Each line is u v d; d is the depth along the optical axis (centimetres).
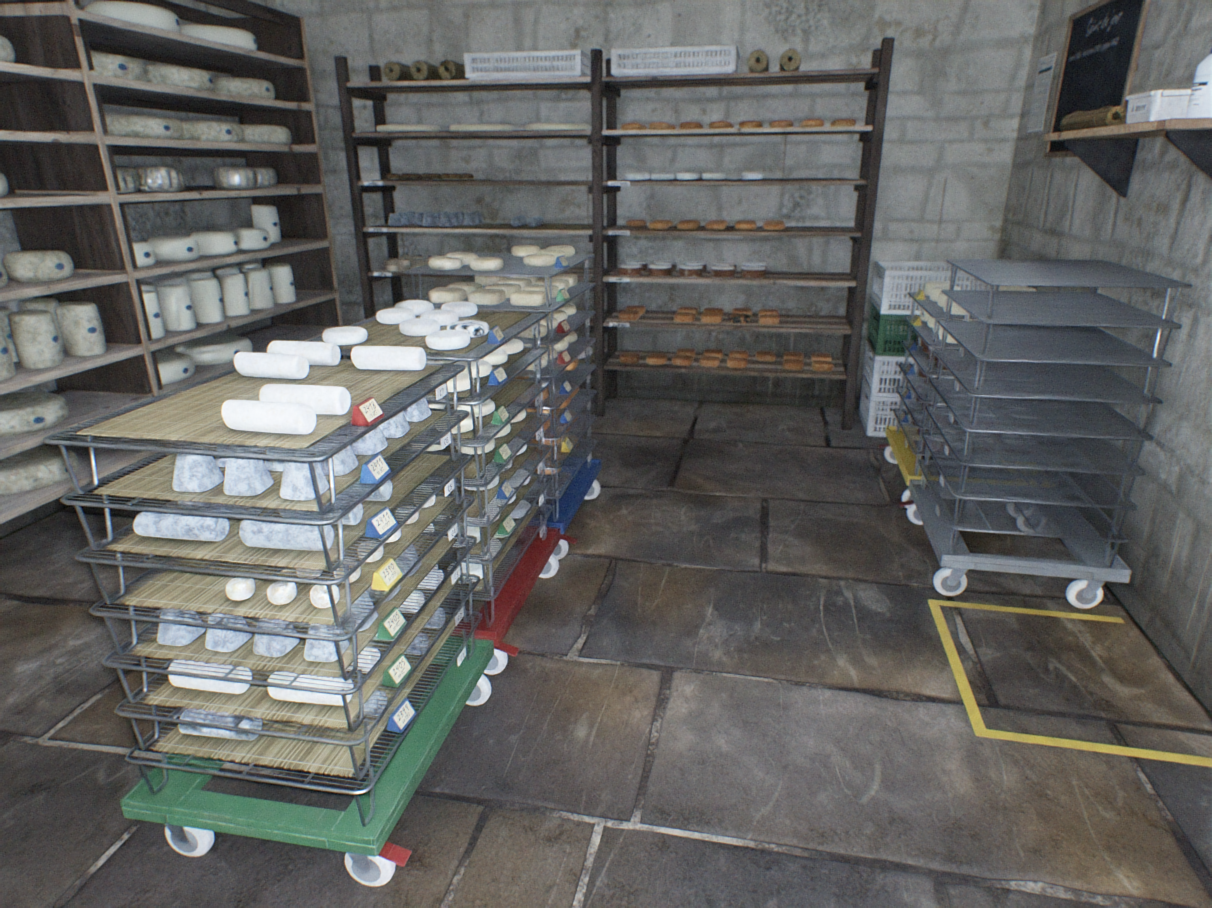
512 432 234.0
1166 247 242.7
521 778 182.1
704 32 410.1
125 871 159.7
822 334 448.9
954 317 291.5
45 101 280.5
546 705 206.5
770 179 416.8
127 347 308.3
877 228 425.5
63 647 233.8
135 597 145.2
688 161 432.1
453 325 205.4
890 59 359.3
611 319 433.6
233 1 349.4
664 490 345.0
